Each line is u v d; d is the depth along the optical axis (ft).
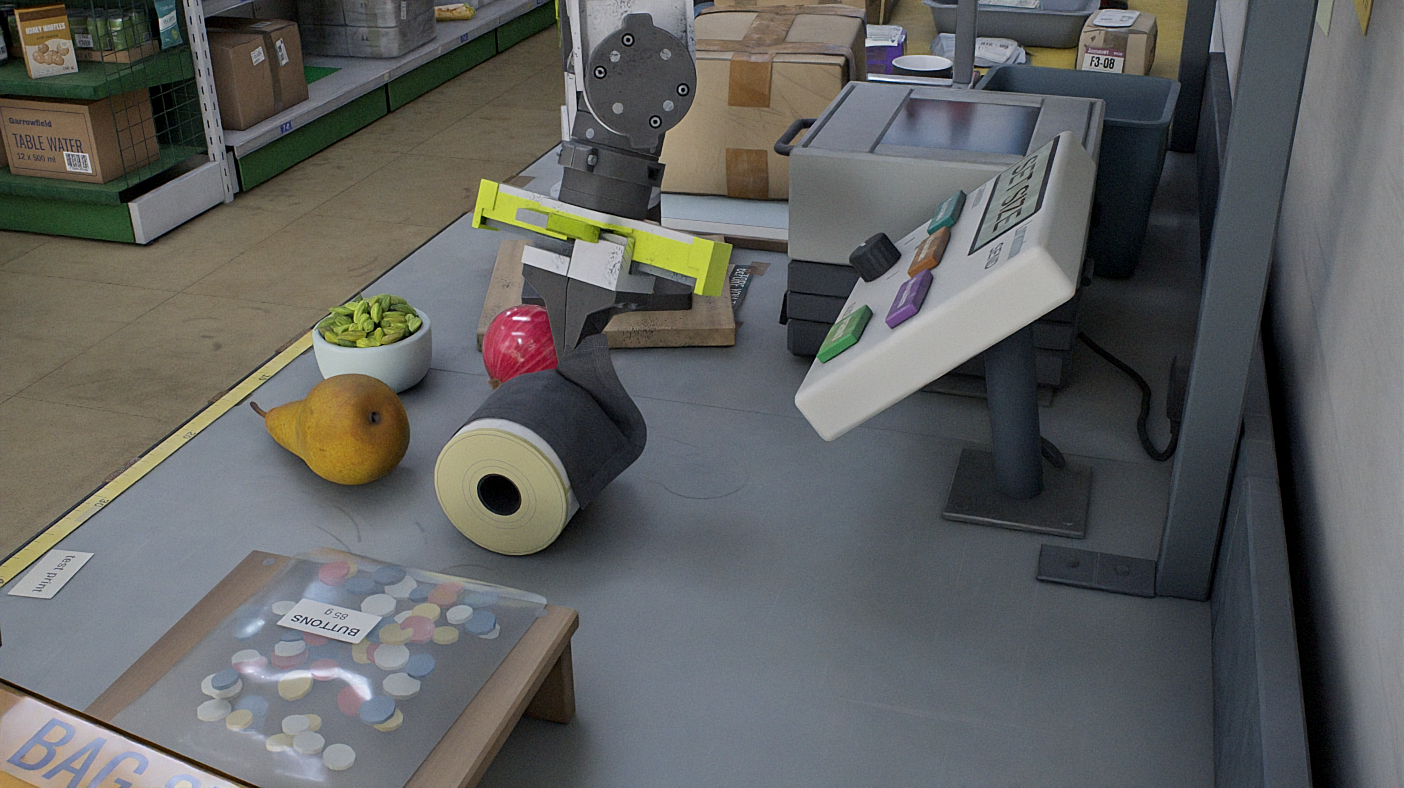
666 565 2.796
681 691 2.444
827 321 3.532
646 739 2.333
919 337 2.512
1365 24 2.432
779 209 4.561
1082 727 2.343
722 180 4.627
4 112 12.239
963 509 2.938
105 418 9.428
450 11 17.955
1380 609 1.768
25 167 12.444
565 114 3.634
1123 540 2.854
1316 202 2.807
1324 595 2.167
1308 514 2.420
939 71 7.074
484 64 18.211
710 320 3.716
